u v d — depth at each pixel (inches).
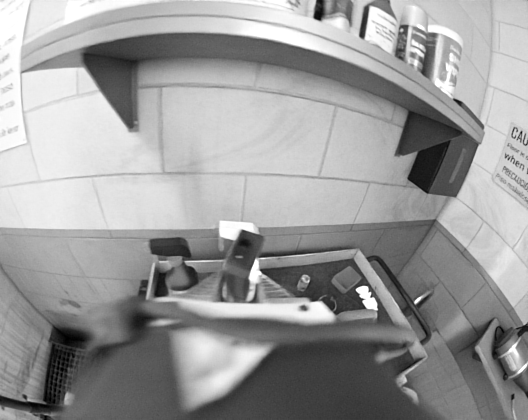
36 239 16.54
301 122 17.45
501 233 18.59
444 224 31.57
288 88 15.36
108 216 18.26
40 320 24.72
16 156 10.45
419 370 30.57
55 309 25.59
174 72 12.61
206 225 21.94
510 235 16.66
